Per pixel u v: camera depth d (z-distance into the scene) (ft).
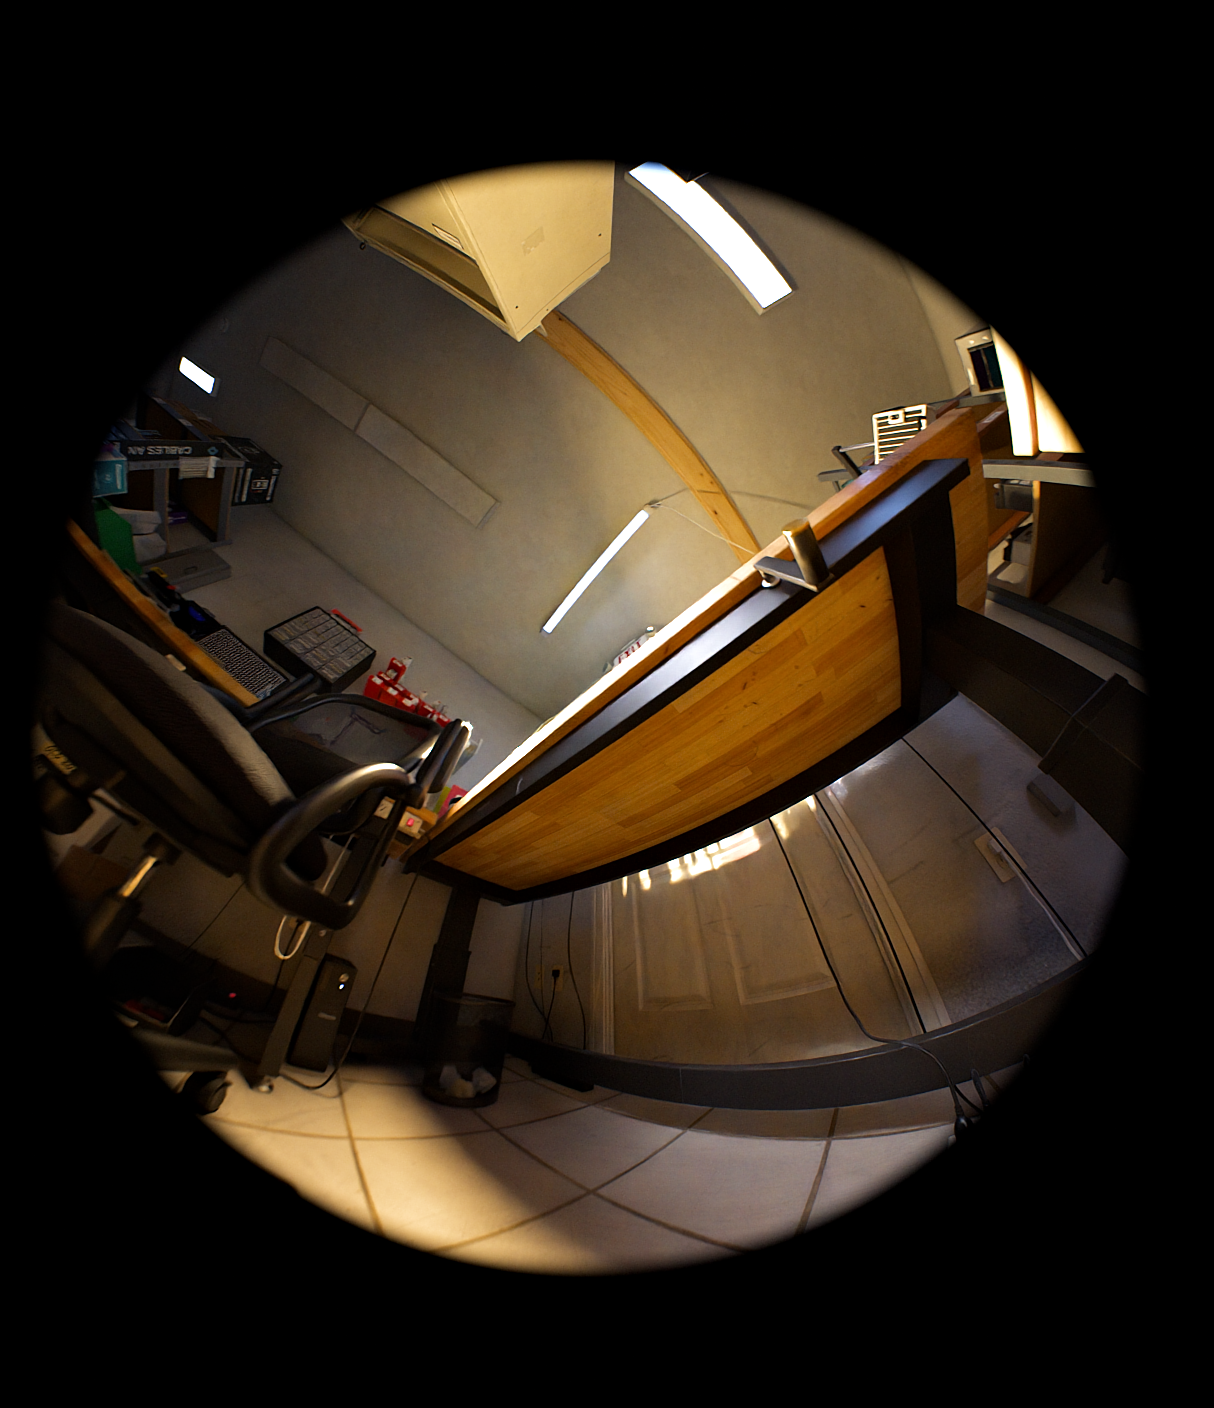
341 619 4.238
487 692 7.429
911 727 1.371
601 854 2.768
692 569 5.773
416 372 2.833
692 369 3.026
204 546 2.330
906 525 0.624
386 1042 1.426
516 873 3.240
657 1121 0.939
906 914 1.161
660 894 3.077
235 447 1.939
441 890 3.686
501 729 7.044
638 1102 1.239
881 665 1.294
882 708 1.514
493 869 3.194
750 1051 1.301
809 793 1.804
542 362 3.022
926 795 1.473
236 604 2.827
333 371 2.352
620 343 2.779
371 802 1.395
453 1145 0.565
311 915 0.654
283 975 1.491
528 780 1.673
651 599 6.282
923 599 0.827
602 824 2.347
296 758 1.388
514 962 3.697
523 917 4.392
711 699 1.498
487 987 3.122
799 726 1.626
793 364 2.583
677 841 2.464
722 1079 0.857
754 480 4.358
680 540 5.369
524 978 3.392
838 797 2.135
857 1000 1.076
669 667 1.257
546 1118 1.003
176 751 0.286
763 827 2.670
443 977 2.273
